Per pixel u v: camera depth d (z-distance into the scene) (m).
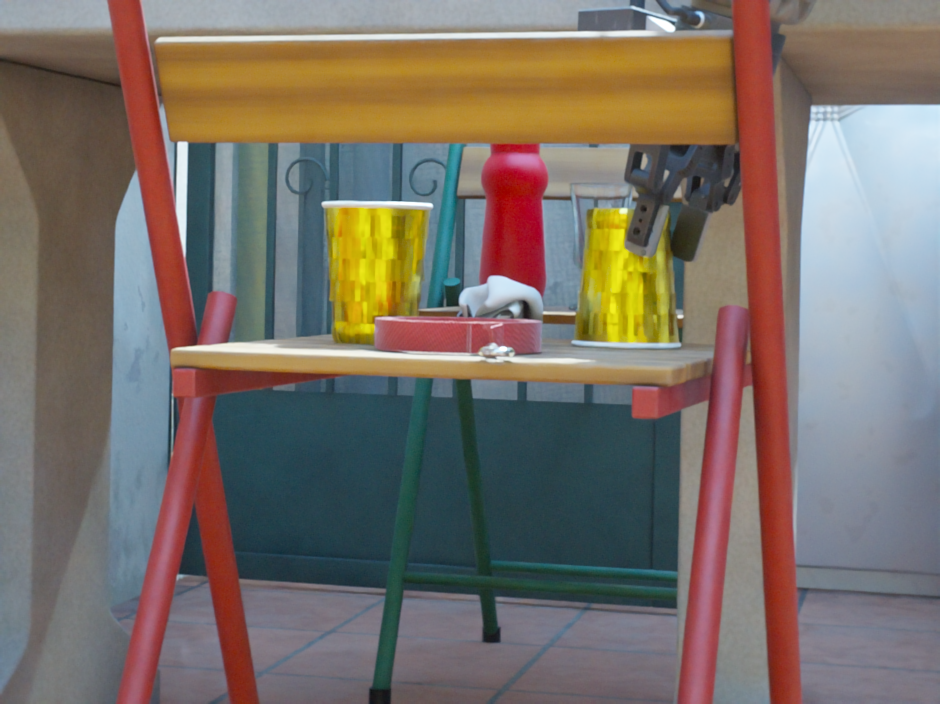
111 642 2.216
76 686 2.127
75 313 2.108
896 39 1.611
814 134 3.346
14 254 2.022
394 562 2.487
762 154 1.269
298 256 3.276
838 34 1.584
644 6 1.526
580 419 3.135
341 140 1.364
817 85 2.045
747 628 1.851
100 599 2.184
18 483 2.018
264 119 1.374
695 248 1.500
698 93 1.280
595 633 2.926
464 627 2.952
